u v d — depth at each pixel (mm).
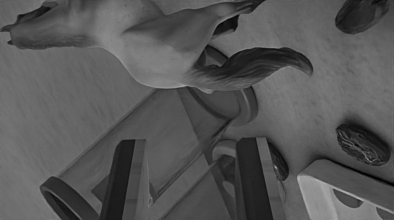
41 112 588
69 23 452
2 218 592
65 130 614
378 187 524
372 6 382
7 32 538
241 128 654
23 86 565
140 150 174
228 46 565
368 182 531
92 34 444
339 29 417
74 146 628
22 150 585
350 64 462
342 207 606
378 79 451
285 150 619
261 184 157
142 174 167
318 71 495
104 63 624
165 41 401
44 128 595
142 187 166
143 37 406
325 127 541
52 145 608
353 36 440
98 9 441
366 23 392
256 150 173
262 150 173
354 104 491
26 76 565
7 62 547
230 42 558
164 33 405
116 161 169
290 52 421
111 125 655
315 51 481
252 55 417
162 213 755
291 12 470
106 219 144
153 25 412
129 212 146
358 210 588
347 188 532
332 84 494
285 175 629
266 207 147
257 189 155
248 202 151
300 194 659
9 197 590
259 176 160
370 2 382
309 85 517
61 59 586
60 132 610
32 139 589
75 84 606
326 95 509
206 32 407
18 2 537
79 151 634
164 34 404
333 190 571
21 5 540
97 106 634
